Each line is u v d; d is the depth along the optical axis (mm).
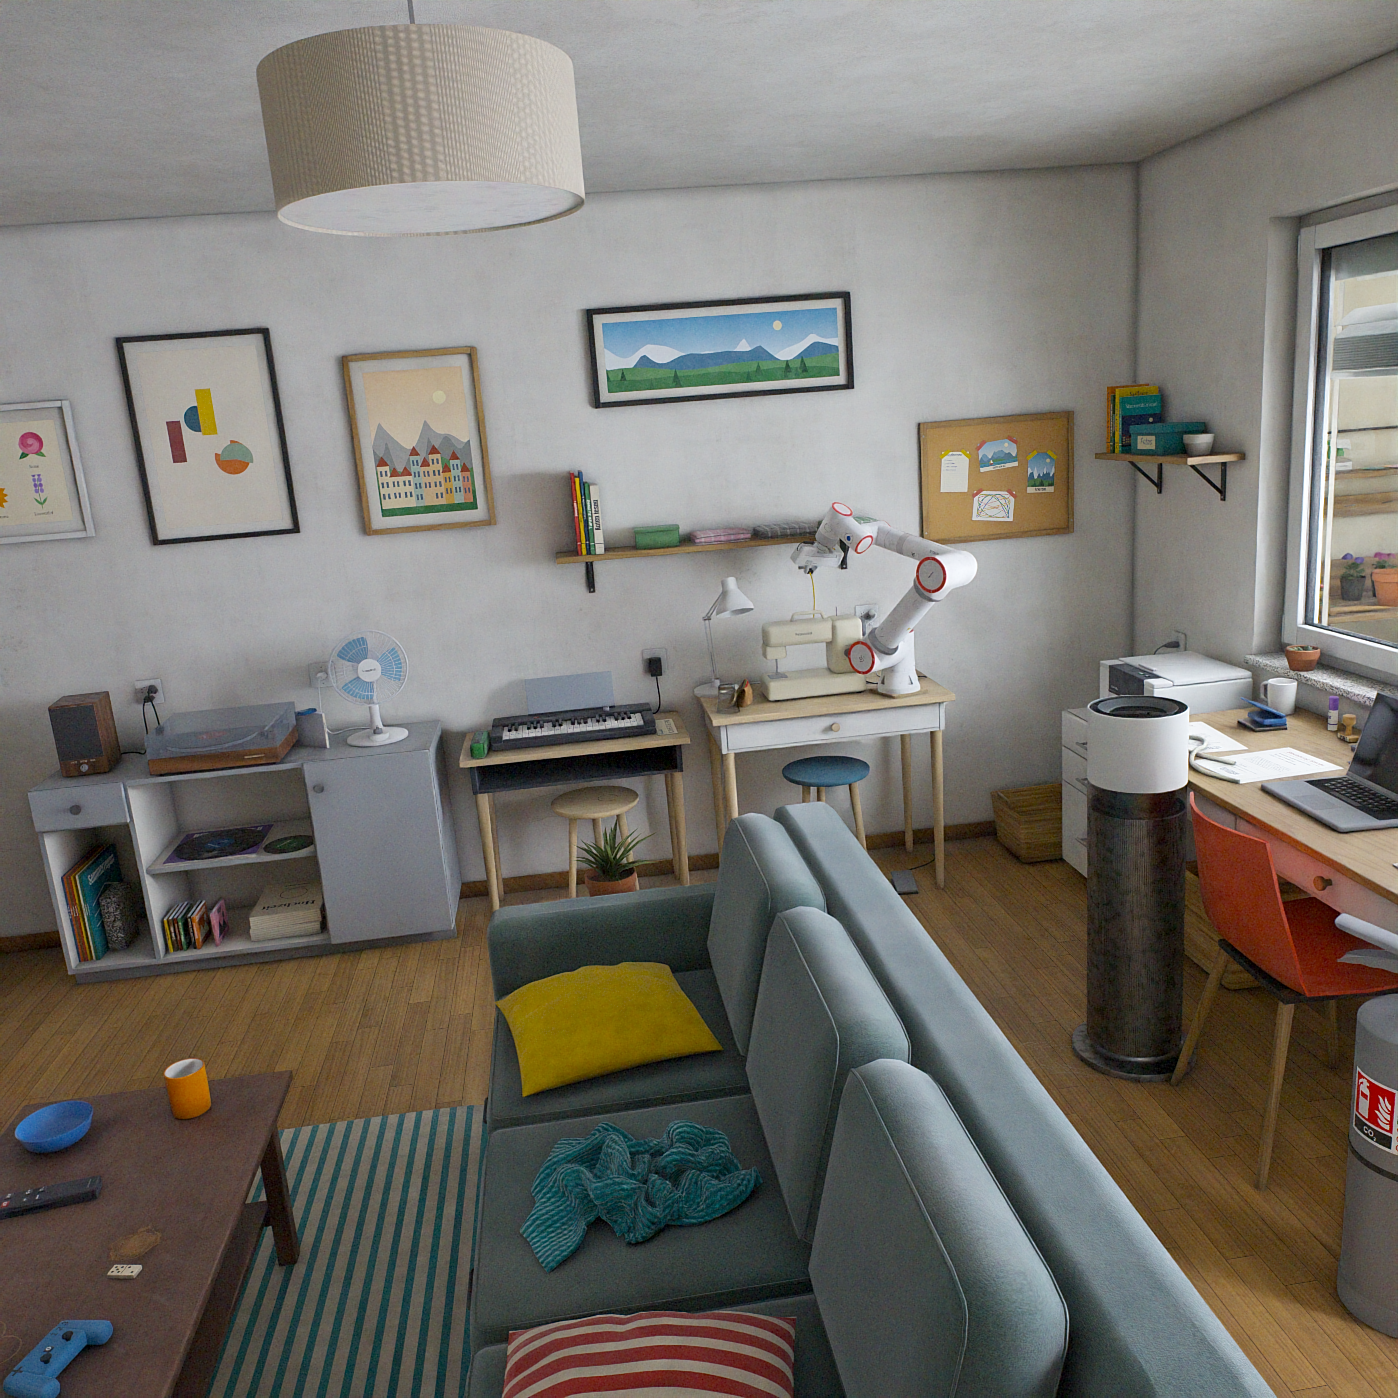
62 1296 1920
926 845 4732
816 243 4191
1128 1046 3055
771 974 2168
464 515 4237
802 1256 1876
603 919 2857
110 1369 1758
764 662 4513
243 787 4344
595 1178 2061
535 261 4084
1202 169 3873
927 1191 1411
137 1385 1724
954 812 4756
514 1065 2502
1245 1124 2826
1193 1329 1241
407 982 3894
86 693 4091
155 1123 2396
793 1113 1917
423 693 4371
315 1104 3218
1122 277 4358
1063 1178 1493
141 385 4004
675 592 4408
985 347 4351
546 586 4341
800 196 4148
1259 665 3781
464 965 3986
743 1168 2107
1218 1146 2754
